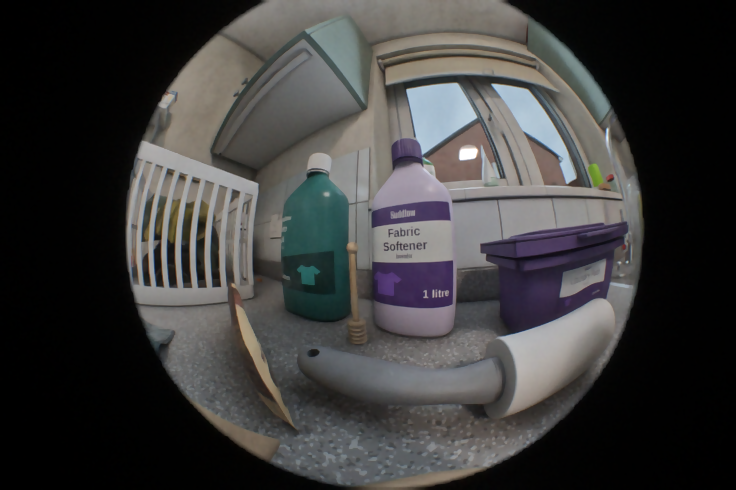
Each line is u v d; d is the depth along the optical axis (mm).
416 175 172
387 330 158
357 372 56
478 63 327
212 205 148
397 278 158
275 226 463
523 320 86
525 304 88
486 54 287
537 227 206
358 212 347
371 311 232
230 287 102
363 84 366
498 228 240
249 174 603
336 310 188
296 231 201
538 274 81
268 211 504
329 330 159
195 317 68
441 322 137
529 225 214
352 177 365
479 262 247
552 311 67
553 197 193
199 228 142
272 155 547
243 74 304
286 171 497
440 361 96
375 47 490
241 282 245
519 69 240
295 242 199
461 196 263
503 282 145
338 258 203
